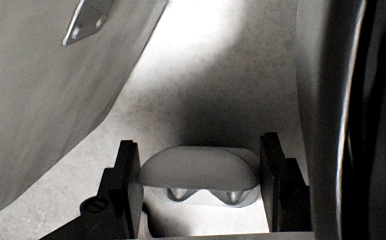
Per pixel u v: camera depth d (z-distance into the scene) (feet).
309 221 0.501
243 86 0.727
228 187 0.598
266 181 0.629
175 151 0.629
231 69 0.722
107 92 0.629
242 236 0.456
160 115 0.780
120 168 0.607
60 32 0.347
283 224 0.500
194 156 0.616
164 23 0.722
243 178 0.601
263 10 0.679
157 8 0.613
